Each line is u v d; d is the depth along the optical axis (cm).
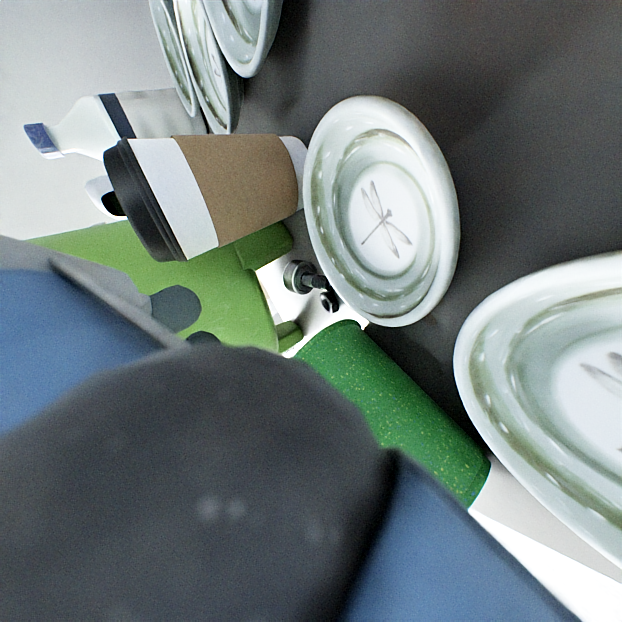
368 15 9.0
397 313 11.5
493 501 14.4
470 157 8.1
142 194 11.2
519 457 9.1
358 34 9.6
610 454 7.4
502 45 6.4
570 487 8.3
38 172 38.0
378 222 11.7
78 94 32.9
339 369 13.8
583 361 7.1
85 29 28.7
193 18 19.0
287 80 14.5
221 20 14.5
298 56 12.9
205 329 20.7
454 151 8.4
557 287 5.8
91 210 46.8
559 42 5.6
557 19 5.5
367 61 9.8
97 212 47.7
